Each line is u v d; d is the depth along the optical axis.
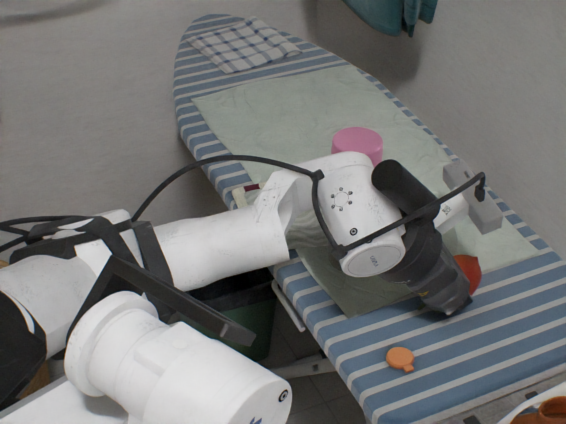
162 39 1.850
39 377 1.846
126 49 1.829
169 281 0.904
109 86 1.862
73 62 1.795
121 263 0.512
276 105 1.529
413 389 1.060
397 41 1.686
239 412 0.449
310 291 1.186
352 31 1.842
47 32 1.733
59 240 0.847
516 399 1.061
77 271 0.834
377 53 1.770
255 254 0.916
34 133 1.851
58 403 0.583
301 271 1.216
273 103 1.534
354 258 0.903
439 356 1.101
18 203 1.933
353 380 1.073
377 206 0.919
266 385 0.461
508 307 1.168
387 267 0.937
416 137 1.462
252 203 1.291
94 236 0.862
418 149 1.437
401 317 1.152
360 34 1.813
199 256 0.906
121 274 0.509
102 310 0.497
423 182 1.370
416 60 1.642
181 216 2.149
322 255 1.239
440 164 1.405
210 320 0.480
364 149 1.094
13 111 1.801
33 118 1.830
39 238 0.913
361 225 0.904
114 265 0.513
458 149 1.591
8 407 0.599
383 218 0.912
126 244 0.879
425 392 1.057
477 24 1.438
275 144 1.441
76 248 0.863
